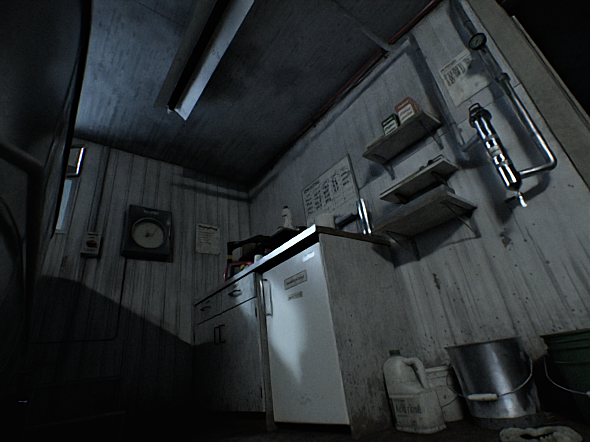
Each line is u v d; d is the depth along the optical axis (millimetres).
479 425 1071
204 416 2256
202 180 3219
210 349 2213
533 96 1402
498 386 1037
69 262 2198
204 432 1850
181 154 2970
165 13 1834
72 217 2332
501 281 1373
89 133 2580
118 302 2277
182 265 2699
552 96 1343
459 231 1565
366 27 1890
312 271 1550
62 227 2380
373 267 1677
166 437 1864
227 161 3159
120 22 1844
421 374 1175
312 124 2718
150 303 2408
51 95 559
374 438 1139
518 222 1364
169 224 2653
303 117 2751
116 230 2487
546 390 1161
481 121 1390
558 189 1272
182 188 3030
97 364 2045
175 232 2791
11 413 1722
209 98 2429
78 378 1954
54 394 1857
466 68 1693
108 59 2036
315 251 1561
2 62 406
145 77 2190
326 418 1298
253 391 1696
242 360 1845
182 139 2792
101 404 1970
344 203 2243
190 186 3098
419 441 1014
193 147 2905
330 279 1438
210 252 2909
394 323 1582
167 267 2611
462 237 1548
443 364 1501
